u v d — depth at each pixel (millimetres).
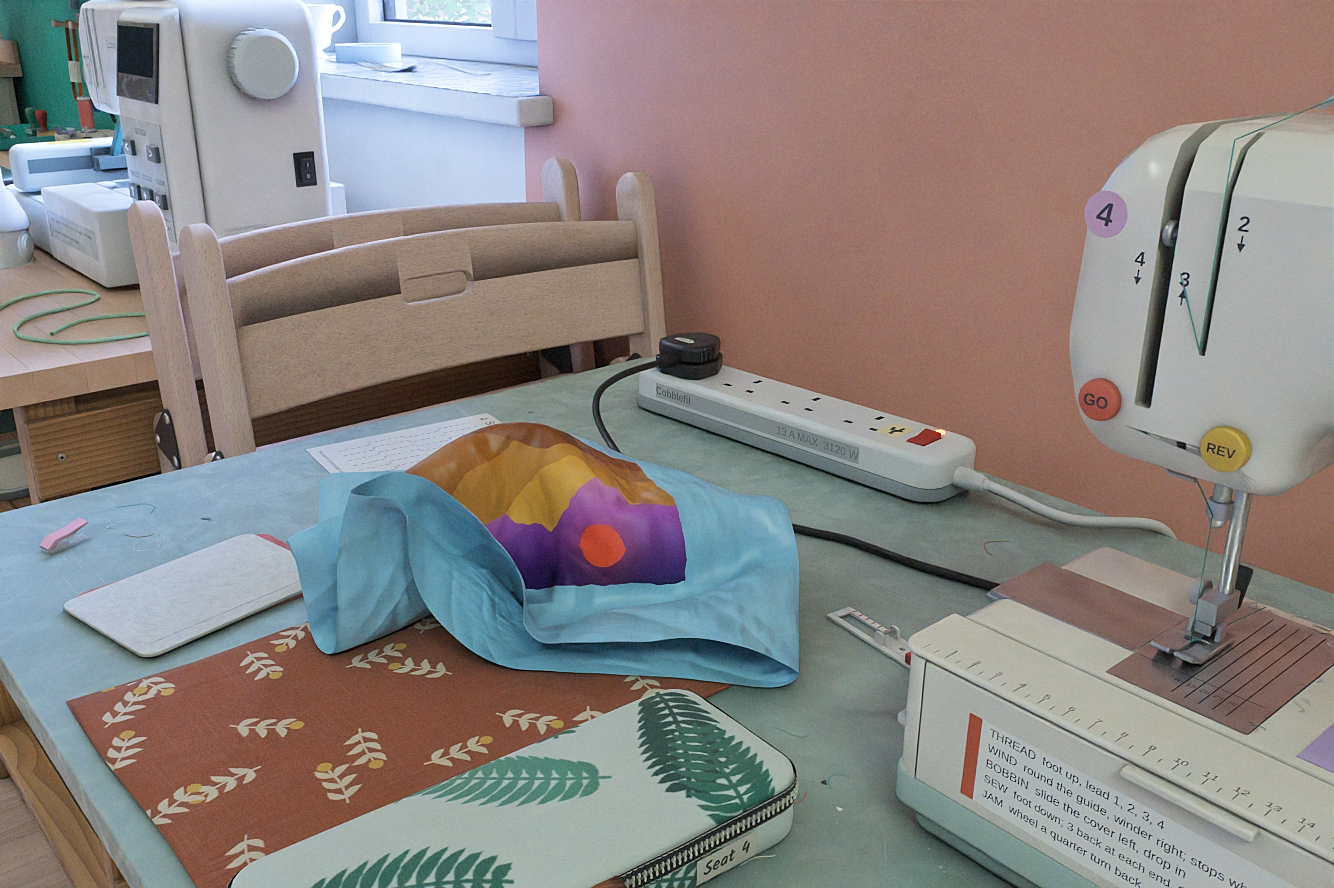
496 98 1301
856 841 488
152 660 616
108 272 1238
